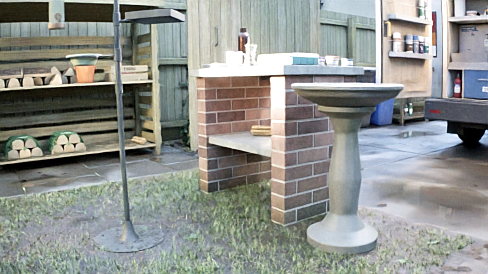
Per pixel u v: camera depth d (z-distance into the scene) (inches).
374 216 83.04
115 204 94.64
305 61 76.26
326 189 84.86
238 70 83.95
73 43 153.68
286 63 75.99
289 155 77.46
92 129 162.94
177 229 78.78
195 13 145.33
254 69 79.51
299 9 173.73
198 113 102.09
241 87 104.54
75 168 134.88
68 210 90.17
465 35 147.57
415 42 130.70
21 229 77.30
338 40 249.88
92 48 158.46
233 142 91.95
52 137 144.39
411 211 84.75
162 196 101.10
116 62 68.33
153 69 152.28
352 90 57.97
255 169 110.43
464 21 141.61
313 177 82.08
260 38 163.63
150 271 60.92
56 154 138.61
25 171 130.62
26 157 132.19
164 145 179.04
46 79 140.71
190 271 58.85
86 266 60.18
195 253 66.32
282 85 75.11
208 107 99.50
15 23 145.44
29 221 82.18
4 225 78.42
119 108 69.64
